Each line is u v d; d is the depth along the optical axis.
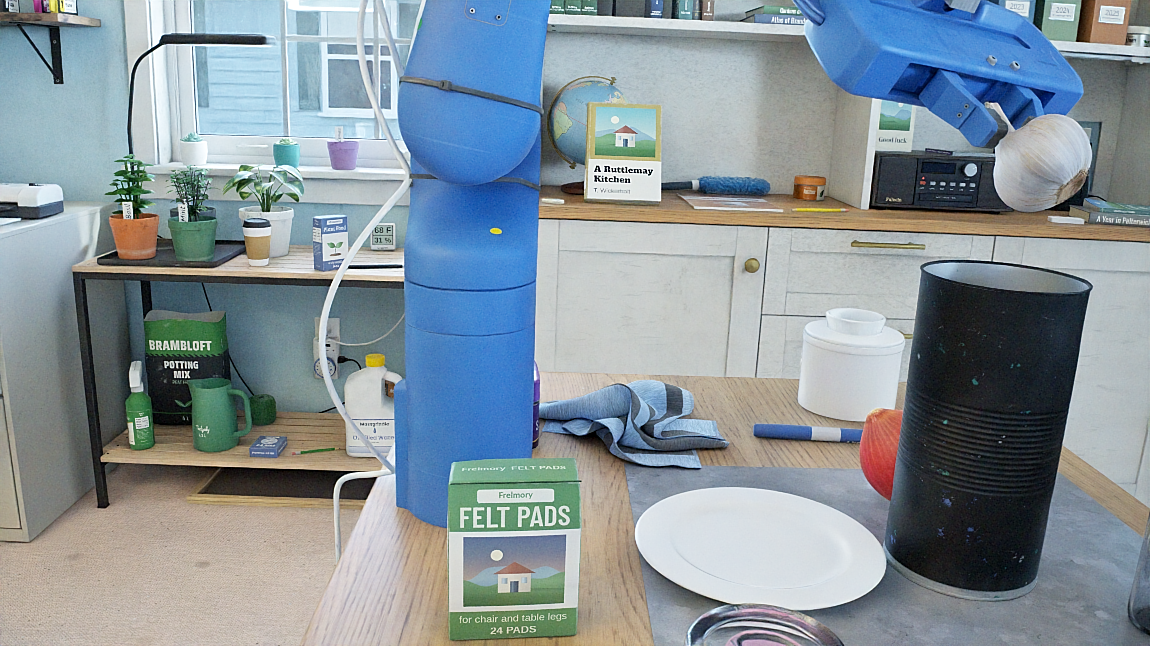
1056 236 2.021
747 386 0.961
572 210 1.984
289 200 2.411
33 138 2.368
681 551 0.584
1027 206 0.498
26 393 1.992
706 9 2.072
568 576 0.496
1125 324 2.100
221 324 2.363
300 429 2.402
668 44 2.320
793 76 2.346
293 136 2.480
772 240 2.024
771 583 0.550
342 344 2.449
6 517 1.994
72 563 1.944
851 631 0.519
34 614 1.748
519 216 0.624
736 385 0.963
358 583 0.553
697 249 2.026
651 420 0.826
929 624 0.528
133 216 2.119
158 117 2.368
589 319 2.069
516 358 0.612
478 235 0.596
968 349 0.527
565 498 0.485
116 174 2.111
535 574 0.492
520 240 0.604
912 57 0.499
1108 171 2.425
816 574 0.562
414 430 0.626
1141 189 2.293
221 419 2.217
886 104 2.220
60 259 2.120
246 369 2.542
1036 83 0.550
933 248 2.036
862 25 0.494
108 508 2.205
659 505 0.639
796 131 2.382
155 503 2.244
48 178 2.395
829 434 0.807
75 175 2.395
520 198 0.632
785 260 2.036
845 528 0.615
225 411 2.222
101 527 2.109
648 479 0.718
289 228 2.244
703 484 0.712
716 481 0.719
